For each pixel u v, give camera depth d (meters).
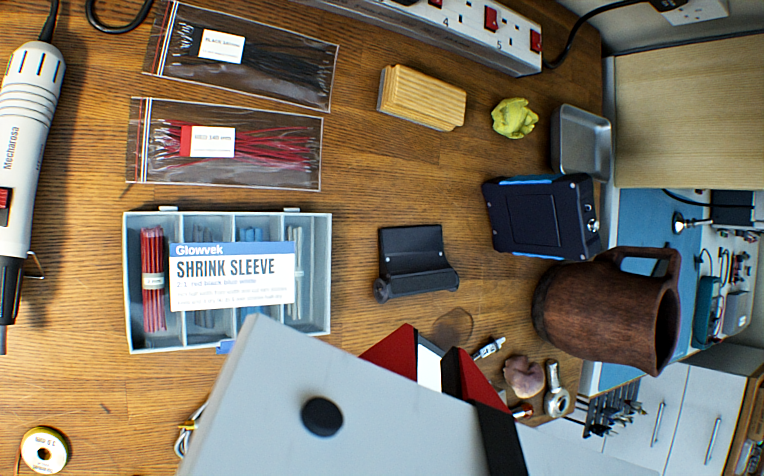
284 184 0.399
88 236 0.313
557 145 0.562
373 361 0.107
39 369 0.296
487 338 0.557
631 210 0.735
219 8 0.348
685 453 1.203
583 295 0.526
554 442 0.082
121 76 0.313
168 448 0.359
